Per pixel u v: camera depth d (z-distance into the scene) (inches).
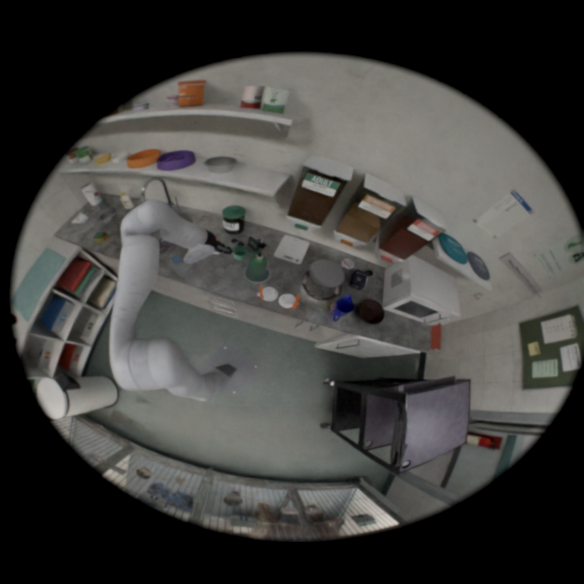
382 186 24.14
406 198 28.71
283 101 13.37
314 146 23.49
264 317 50.74
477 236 29.72
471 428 62.75
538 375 26.34
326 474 48.84
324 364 70.16
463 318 65.36
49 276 24.61
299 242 45.68
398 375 75.46
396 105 13.15
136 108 10.97
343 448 55.82
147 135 20.70
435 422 28.96
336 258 47.36
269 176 28.20
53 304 29.85
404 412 28.94
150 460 30.18
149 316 60.01
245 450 48.32
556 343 24.48
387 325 42.74
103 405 35.19
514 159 12.10
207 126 20.55
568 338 21.05
